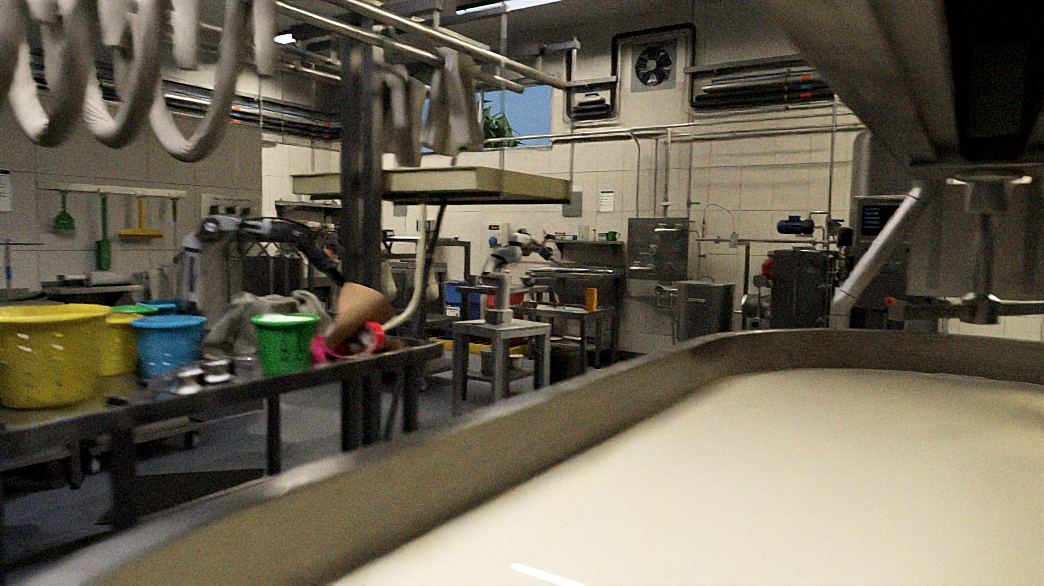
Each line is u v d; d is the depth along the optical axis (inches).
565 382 68.03
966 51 91.18
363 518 43.00
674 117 257.73
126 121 76.26
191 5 69.96
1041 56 92.84
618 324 271.86
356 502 42.42
